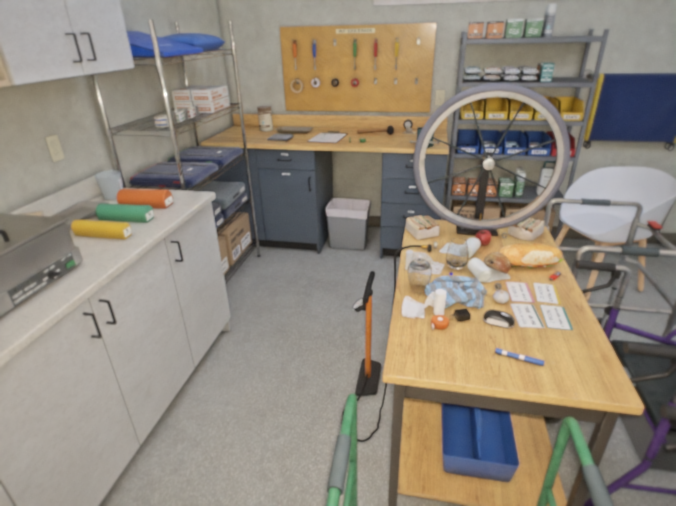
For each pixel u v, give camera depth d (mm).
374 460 1841
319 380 2265
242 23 3408
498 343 1287
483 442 1616
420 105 3415
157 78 2708
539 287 1551
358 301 2086
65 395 1398
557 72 3138
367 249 3580
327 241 3730
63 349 1377
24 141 1846
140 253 1679
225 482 1767
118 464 1682
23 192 1859
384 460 1840
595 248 1714
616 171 2996
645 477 1746
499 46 3135
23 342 1203
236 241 3131
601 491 870
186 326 2110
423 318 1405
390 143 3083
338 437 1004
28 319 1278
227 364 2389
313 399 2150
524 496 1432
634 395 1098
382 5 3161
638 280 2917
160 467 1834
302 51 3403
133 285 1693
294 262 3409
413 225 1937
